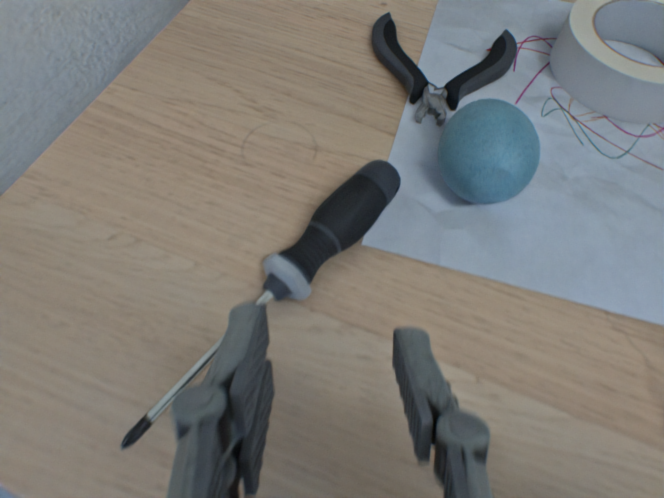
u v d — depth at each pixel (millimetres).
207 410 124
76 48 382
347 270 279
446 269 280
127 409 238
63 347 254
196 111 345
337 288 273
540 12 409
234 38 388
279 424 235
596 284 275
